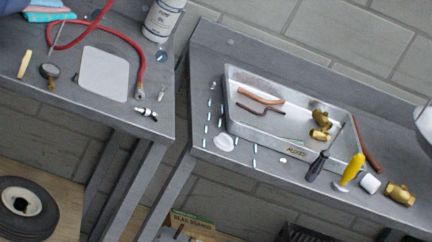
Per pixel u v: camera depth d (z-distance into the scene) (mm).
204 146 2472
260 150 2599
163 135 2440
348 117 2913
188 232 3163
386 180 2792
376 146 2944
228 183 3285
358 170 2678
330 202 2586
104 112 2398
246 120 2691
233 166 2504
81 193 3195
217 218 3370
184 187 3287
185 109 3111
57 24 2653
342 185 2606
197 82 2750
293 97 2887
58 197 3121
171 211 3205
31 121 3110
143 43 2794
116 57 2645
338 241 3314
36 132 3134
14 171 3124
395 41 3004
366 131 2998
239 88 2799
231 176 3269
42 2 2625
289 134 2740
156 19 2792
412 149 3047
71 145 3170
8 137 3140
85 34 2441
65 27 2660
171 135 2454
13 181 2945
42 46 2519
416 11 2946
